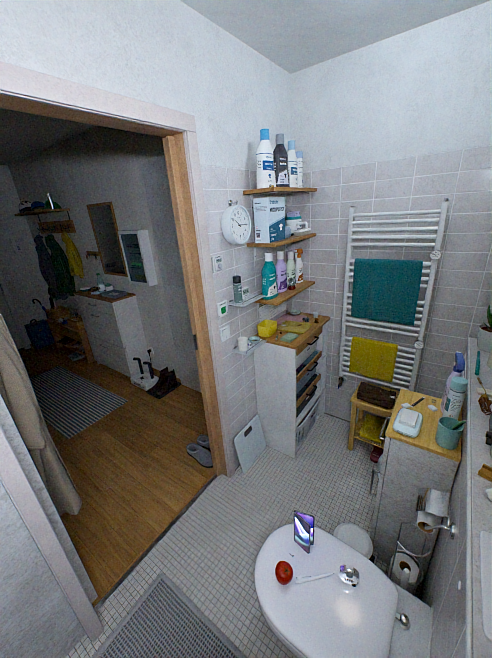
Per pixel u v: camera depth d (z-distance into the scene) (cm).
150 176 223.4
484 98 130.5
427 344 180.8
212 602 133.4
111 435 241.1
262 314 193.7
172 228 229.4
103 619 130.5
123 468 208.4
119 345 302.9
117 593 139.1
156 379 304.8
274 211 157.2
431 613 93.4
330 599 94.5
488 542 68.0
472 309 160.7
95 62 87.7
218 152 135.8
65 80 80.9
